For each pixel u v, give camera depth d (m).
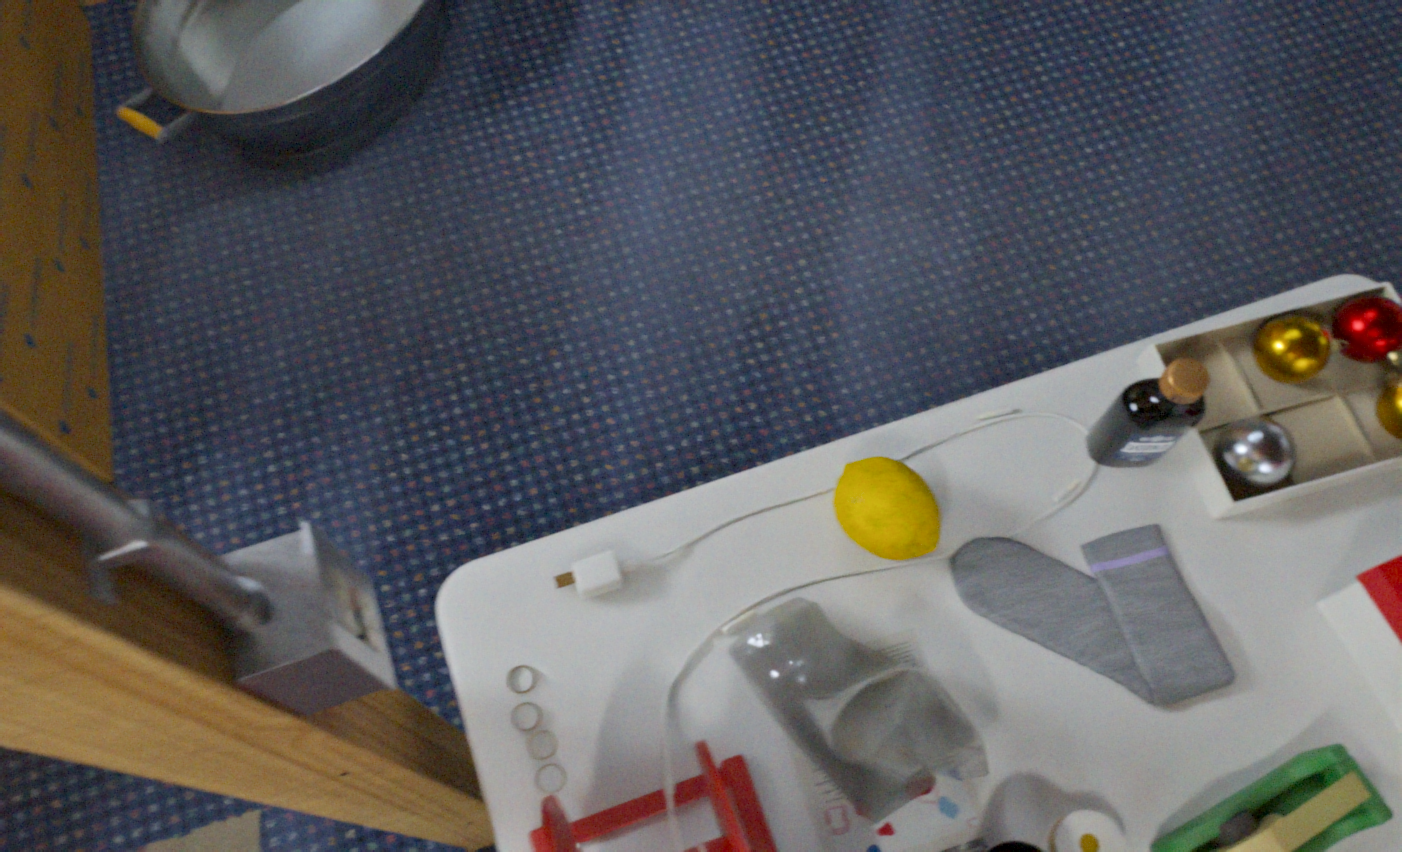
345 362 1.790
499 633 0.869
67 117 1.869
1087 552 0.891
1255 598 0.883
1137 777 0.827
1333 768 0.782
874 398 1.767
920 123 1.990
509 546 1.664
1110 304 1.839
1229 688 0.854
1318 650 0.866
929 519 0.838
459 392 1.768
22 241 1.597
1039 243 1.887
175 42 1.873
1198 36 2.075
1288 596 0.883
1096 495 0.918
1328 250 1.883
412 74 1.943
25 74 1.744
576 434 1.739
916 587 0.885
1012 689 0.853
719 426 1.746
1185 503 0.915
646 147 1.966
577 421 1.748
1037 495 0.918
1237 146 1.972
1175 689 0.838
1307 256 1.878
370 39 2.037
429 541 1.667
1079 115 1.999
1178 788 0.823
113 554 0.415
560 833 0.662
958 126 1.988
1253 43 2.069
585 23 2.083
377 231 1.892
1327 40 2.072
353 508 1.688
